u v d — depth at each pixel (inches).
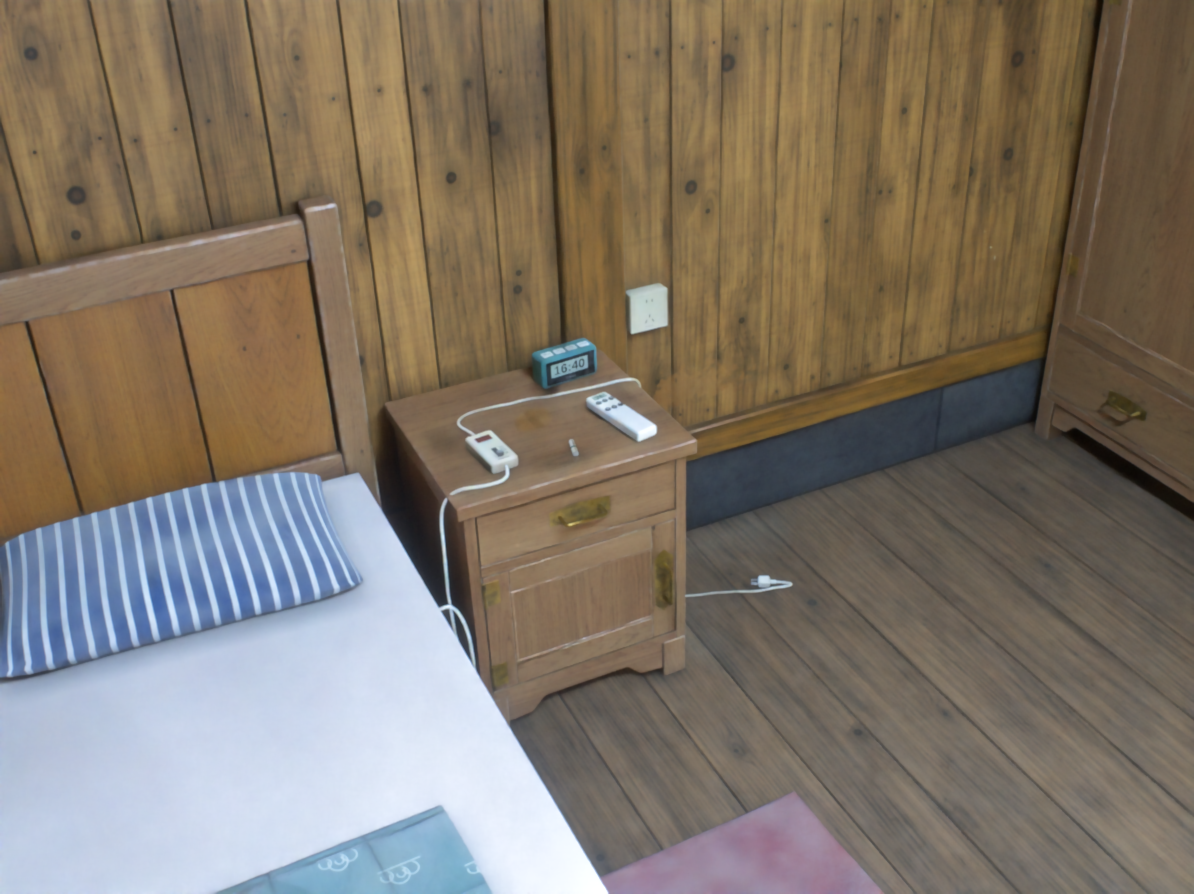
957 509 121.23
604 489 90.65
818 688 100.89
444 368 100.07
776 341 113.72
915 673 101.95
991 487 124.22
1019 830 87.84
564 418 94.74
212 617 79.28
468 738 71.87
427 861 63.16
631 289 104.16
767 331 112.75
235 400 90.63
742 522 120.63
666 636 100.58
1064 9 110.31
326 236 87.07
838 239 111.36
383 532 89.72
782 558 115.61
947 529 118.52
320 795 68.36
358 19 84.41
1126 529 117.76
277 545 81.60
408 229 93.17
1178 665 101.49
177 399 88.65
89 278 81.55
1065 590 110.22
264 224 85.50
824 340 116.21
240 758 71.02
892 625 107.07
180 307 85.64
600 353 103.42
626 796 92.13
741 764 94.18
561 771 94.20
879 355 120.19
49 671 77.64
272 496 86.16
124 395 86.79
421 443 92.36
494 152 93.26
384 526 90.43
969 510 121.02
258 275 87.02
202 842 65.81
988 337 125.60
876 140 108.09
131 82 79.99
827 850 86.73
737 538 118.47
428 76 88.40
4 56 76.04
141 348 85.77
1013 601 109.20
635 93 96.01
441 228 94.31
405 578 85.11
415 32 86.53
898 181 111.27
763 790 91.92
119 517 84.42
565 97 92.70
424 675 76.40
